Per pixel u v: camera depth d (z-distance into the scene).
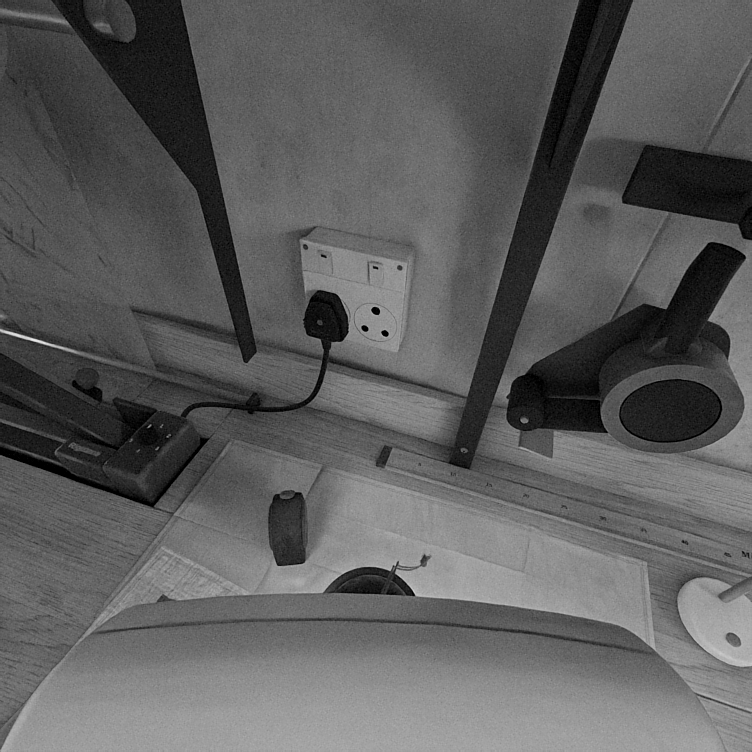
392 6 0.325
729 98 0.308
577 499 0.569
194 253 0.552
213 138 0.438
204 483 0.541
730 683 0.428
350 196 0.438
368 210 0.443
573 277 0.428
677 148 0.334
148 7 0.308
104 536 0.483
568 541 0.523
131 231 0.558
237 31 0.367
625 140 0.340
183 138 0.371
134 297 0.647
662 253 0.389
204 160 0.401
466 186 0.399
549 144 0.302
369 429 0.627
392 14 0.329
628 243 0.392
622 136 0.339
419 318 0.518
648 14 0.289
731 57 0.292
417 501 0.546
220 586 0.453
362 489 0.553
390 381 0.573
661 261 0.394
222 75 0.394
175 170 0.477
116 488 0.534
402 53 0.344
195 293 0.602
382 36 0.340
